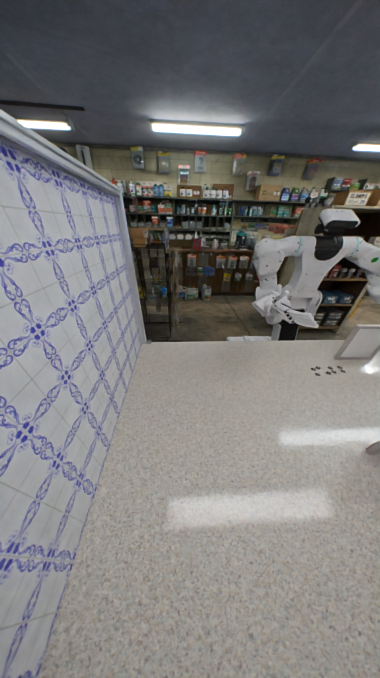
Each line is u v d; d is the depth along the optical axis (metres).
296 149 3.689
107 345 0.486
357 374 0.754
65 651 0.253
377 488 0.420
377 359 0.846
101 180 0.421
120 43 1.629
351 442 0.511
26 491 0.226
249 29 1.490
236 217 4.584
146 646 0.257
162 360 0.807
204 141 3.441
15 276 0.217
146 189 3.938
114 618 0.275
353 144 3.018
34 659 0.232
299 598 0.293
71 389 0.323
